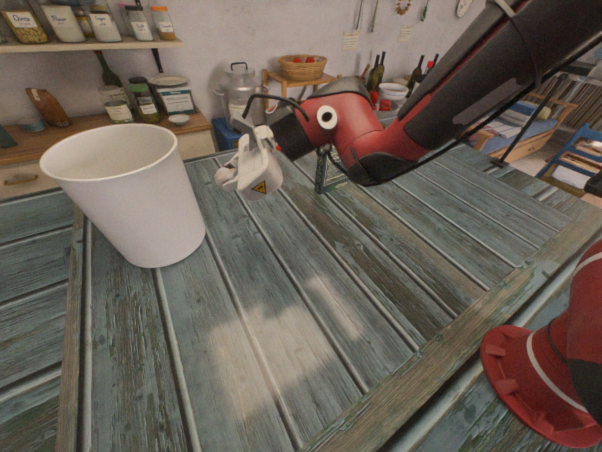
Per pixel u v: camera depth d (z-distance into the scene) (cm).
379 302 57.2
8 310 51.3
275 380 44.8
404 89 190.1
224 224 72.6
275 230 72.0
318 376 45.6
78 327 49.4
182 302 54.5
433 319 55.0
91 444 37.4
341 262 65.0
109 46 98.6
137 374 44.2
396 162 32.8
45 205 74.4
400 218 79.1
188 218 57.7
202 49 134.8
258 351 48.1
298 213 78.0
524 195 92.6
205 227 71.3
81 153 51.3
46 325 49.6
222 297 55.9
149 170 43.9
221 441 38.4
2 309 51.4
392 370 47.1
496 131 250.5
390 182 93.7
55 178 39.4
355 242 70.4
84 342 47.5
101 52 110.9
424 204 85.1
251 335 50.2
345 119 37.5
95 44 96.4
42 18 100.2
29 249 62.6
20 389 41.9
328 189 86.4
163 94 124.0
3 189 101.8
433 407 43.4
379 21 179.5
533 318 56.8
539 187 97.7
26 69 106.6
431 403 43.8
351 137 36.9
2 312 50.9
